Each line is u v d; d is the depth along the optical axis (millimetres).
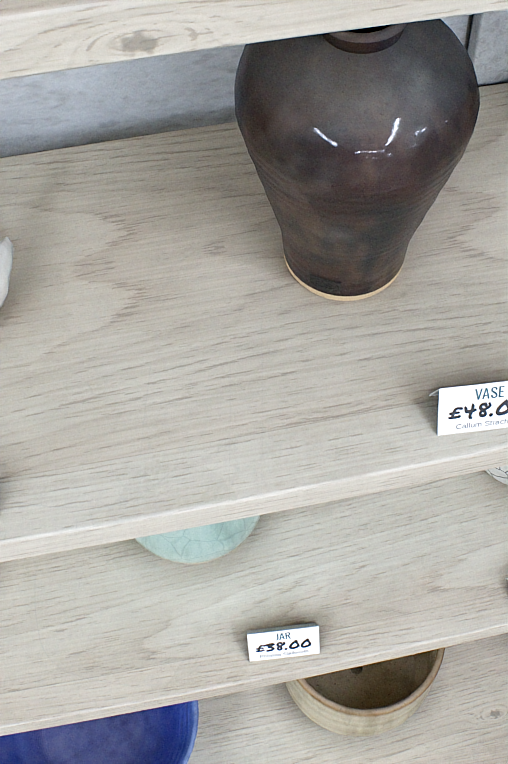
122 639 775
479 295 588
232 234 610
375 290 580
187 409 545
